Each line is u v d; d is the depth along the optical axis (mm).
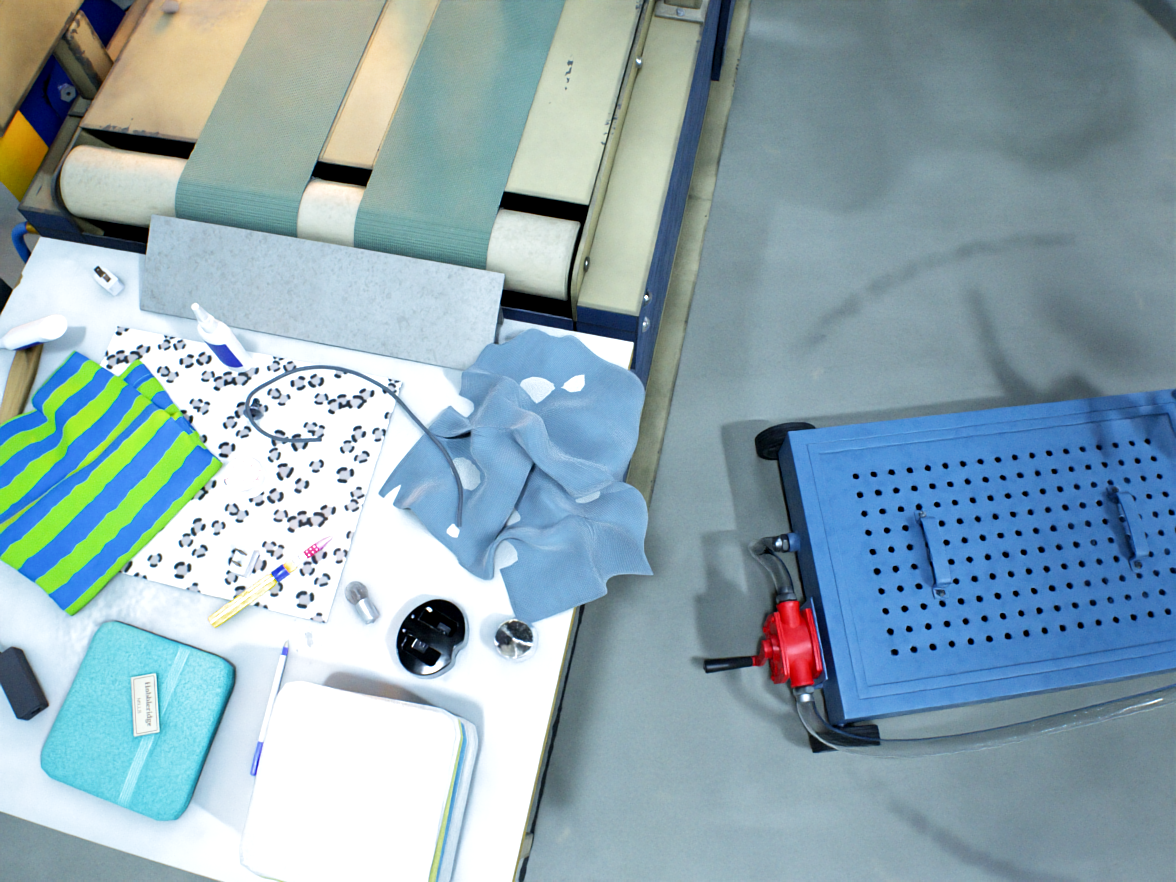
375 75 1106
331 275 1035
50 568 927
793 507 1756
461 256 1024
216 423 1010
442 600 917
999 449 1726
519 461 946
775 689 1739
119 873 1614
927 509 1683
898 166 2193
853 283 2070
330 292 1037
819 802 1661
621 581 1820
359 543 961
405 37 1129
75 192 1068
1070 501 1686
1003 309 2044
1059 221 2133
